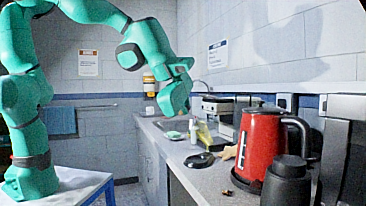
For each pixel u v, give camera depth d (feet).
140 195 6.464
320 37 2.217
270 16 2.994
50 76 5.941
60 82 6.081
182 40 6.935
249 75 3.618
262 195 1.153
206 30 5.149
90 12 1.652
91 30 6.280
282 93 2.765
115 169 7.074
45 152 1.744
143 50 1.612
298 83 2.496
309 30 2.356
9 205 1.412
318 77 2.304
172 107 1.648
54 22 5.794
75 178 2.123
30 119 1.572
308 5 2.314
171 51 1.680
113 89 6.770
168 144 2.938
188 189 1.764
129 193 6.585
